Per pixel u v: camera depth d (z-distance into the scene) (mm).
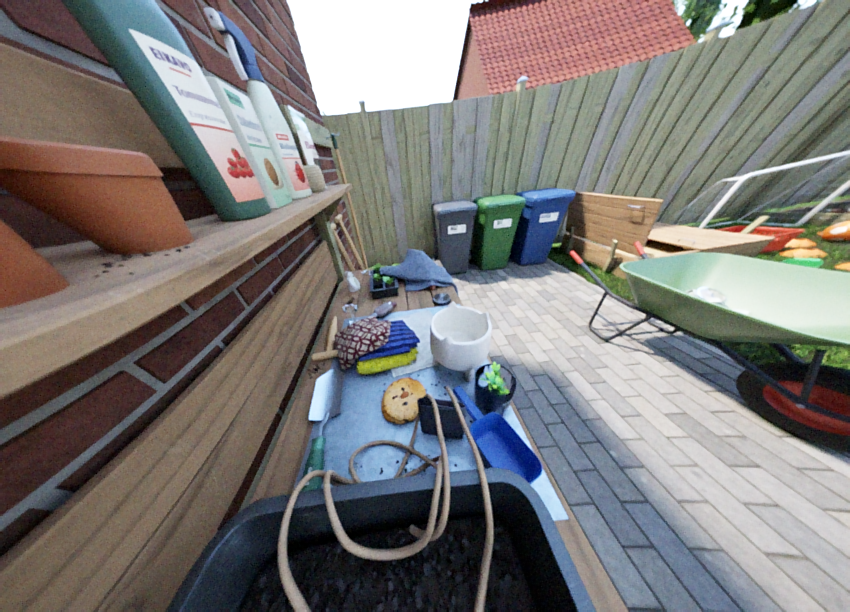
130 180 210
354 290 982
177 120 297
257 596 272
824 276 1271
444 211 2417
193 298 402
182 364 373
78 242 276
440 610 246
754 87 2675
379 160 2583
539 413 1332
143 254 226
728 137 2884
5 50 265
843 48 2651
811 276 1292
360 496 273
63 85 289
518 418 459
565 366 1594
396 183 2715
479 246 2883
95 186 199
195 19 553
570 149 2713
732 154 2994
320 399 531
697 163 3000
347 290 1006
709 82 2578
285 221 346
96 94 311
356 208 2833
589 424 1265
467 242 2698
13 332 120
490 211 2472
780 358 1543
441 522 258
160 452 304
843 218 2906
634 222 2260
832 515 1021
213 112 324
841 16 2528
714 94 2655
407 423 470
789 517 1005
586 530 949
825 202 2897
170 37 293
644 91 2524
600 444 1189
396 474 389
